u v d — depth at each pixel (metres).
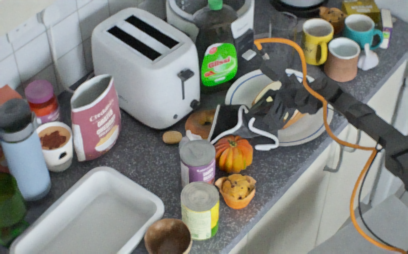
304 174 1.688
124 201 1.439
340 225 2.305
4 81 1.501
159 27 1.562
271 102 1.425
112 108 1.488
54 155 1.449
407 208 1.571
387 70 1.741
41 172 1.386
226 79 1.663
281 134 1.572
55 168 1.488
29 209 1.430
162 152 1.545
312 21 1.736
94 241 1.369
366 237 1.254
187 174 1.406
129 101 1.573
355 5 1.871
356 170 2.112
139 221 1.404
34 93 1.462
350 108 1.264
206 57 1.583
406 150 1.133
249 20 1.676
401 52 1.792
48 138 1.469
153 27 1.568
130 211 1.422
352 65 1.675
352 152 1.834
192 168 1.383
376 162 2.294
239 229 1.398
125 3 1.723
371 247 1.496
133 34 1.544
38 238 1.342
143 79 1.482
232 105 1.590
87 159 1.511
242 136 1.518
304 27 1.723
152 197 1.383
